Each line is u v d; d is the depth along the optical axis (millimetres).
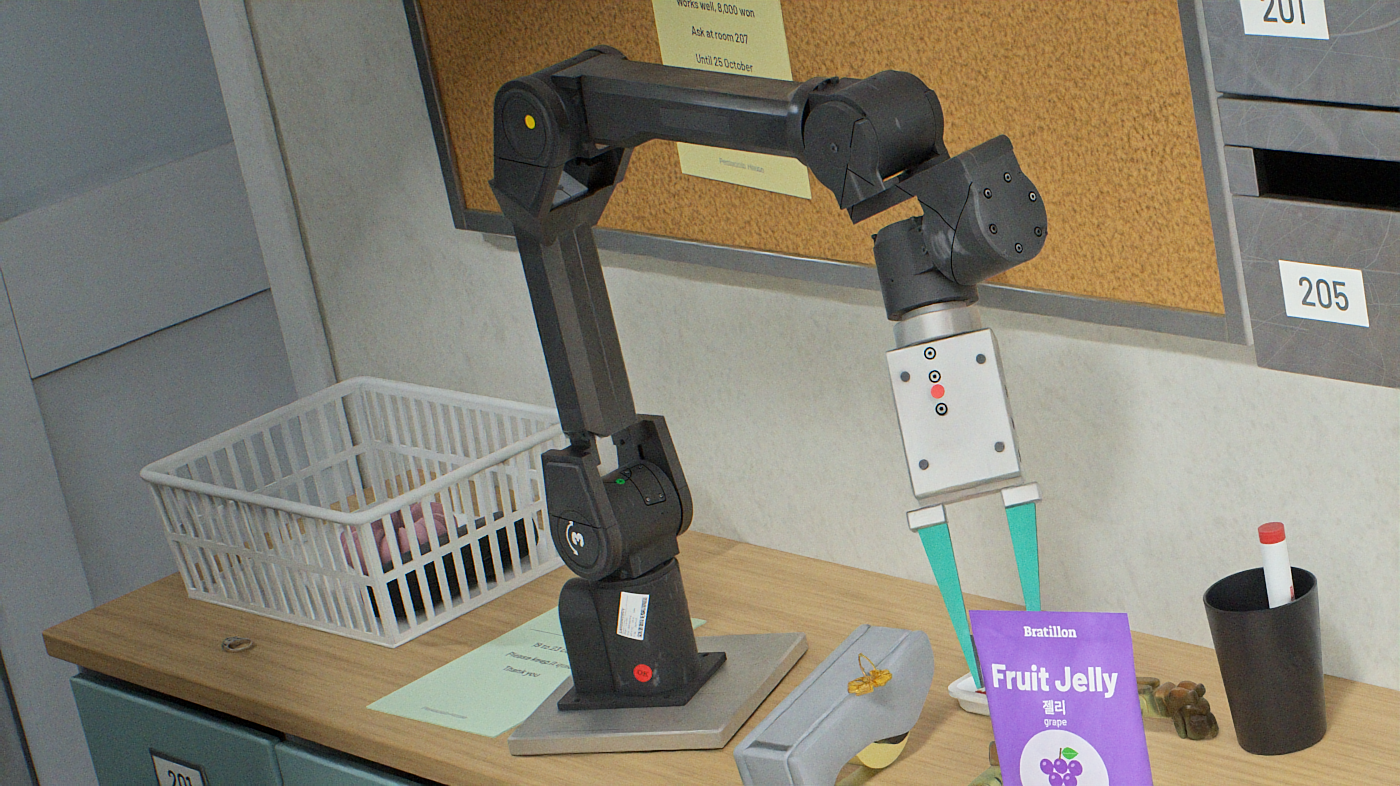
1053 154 2510
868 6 2589
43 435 4218
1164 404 2546
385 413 3270
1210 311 2458
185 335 4339
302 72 3161
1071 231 2526
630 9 2782
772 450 2885
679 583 2631
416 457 3261
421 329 3178
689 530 2999
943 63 2555
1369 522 2447
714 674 2664
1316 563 2497
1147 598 2634
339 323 3269
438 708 2729
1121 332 2550
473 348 3131
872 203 2318
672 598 2623
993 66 2520
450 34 2960
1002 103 2527
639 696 2635
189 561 3019
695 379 2922
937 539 2325
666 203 2839
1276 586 2393
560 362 2558
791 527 2905
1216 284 2445
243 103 3223
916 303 2311
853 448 2811
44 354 4203
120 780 3038
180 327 4333
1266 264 2027
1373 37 1911
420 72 3000
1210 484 2543
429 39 2983
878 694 2458
